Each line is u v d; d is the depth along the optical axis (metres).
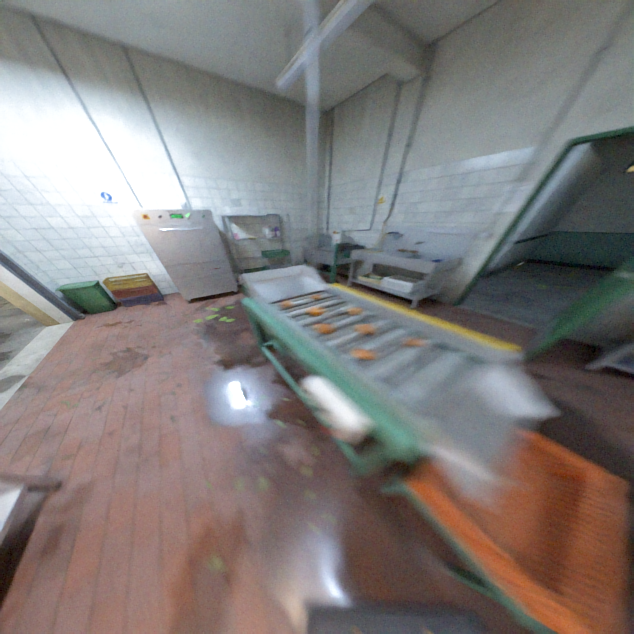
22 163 1.859
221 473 0.948
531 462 0.684
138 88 1.959
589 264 4.407
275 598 0.634
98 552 0.727
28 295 2.073
